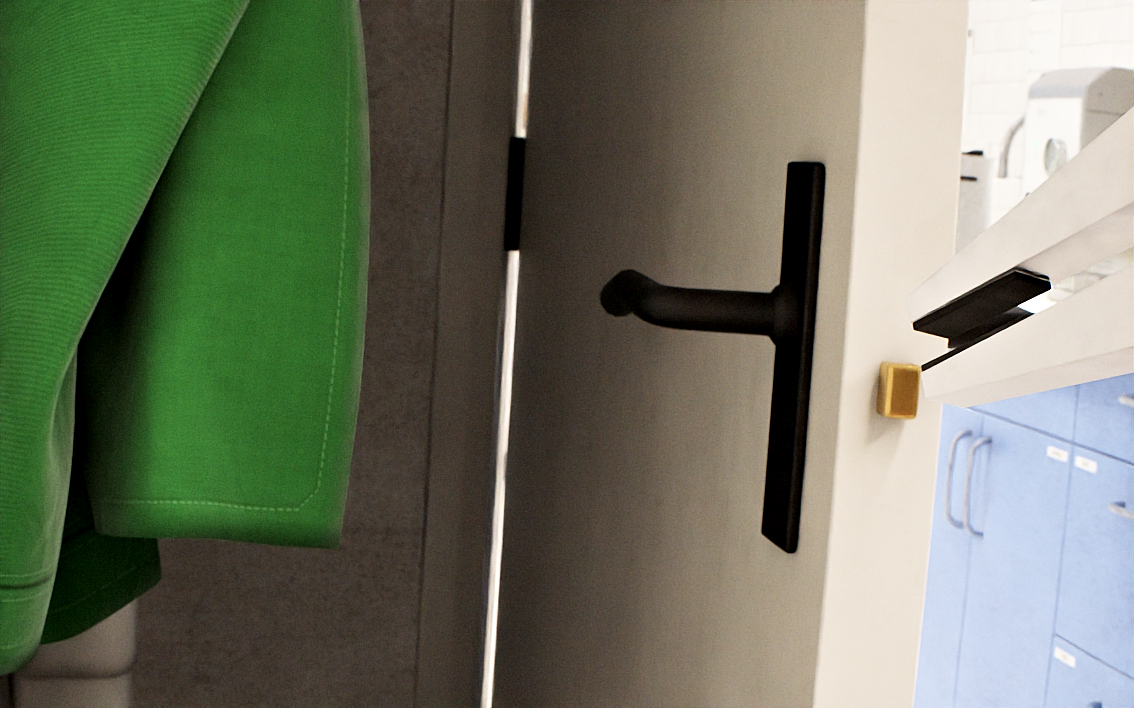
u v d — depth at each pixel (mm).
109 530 928
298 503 932
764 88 879
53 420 908
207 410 904
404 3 1617
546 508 1467
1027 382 456
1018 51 4771
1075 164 438
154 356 898
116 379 924
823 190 786
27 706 1352
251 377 912
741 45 921
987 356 459
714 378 965
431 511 1688
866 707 784
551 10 1509
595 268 1296
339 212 919
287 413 921
